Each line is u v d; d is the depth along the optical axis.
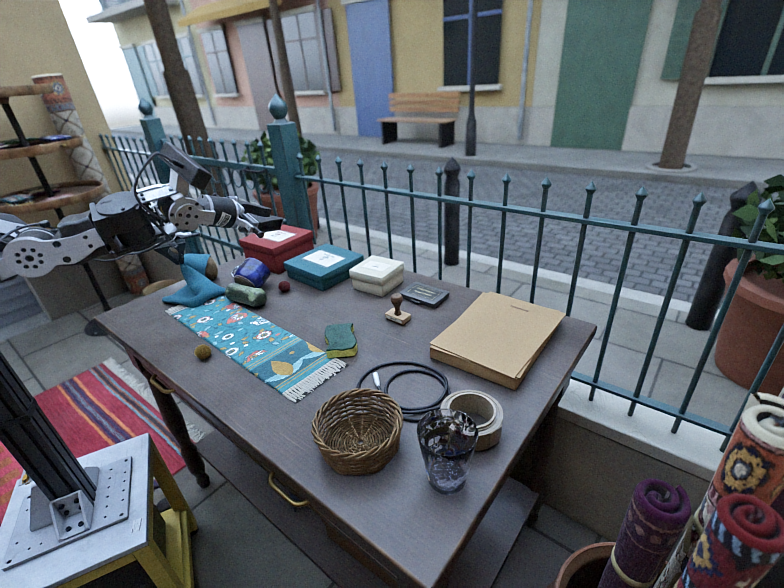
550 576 1.218
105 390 2.090
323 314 1.094
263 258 1.337
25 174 2.460
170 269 2.750
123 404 1.989
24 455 0.862
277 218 0.822
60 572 0.861
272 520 1.228
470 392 0.734
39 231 0.629
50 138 2.160
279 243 1.313
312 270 1.213
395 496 0.619
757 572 0.461
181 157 0.650
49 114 2.409
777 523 0.464
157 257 2.809
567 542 1.299
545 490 1.377
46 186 2.236
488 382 0.823
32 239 0.586
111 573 1.066
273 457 0.697
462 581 1.051
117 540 0.913
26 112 2.390
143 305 1.205
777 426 0.488
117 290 3.032
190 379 0.893
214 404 0.820
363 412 0.761
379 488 0.633
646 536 0.586
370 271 1.158
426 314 1.060
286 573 1.274
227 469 1.399
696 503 1.043
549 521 1.361
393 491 0.627
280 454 0.701
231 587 1.249
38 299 2.725
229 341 1.005
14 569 0.872
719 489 0.549
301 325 1.053
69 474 0.916
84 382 2.158
